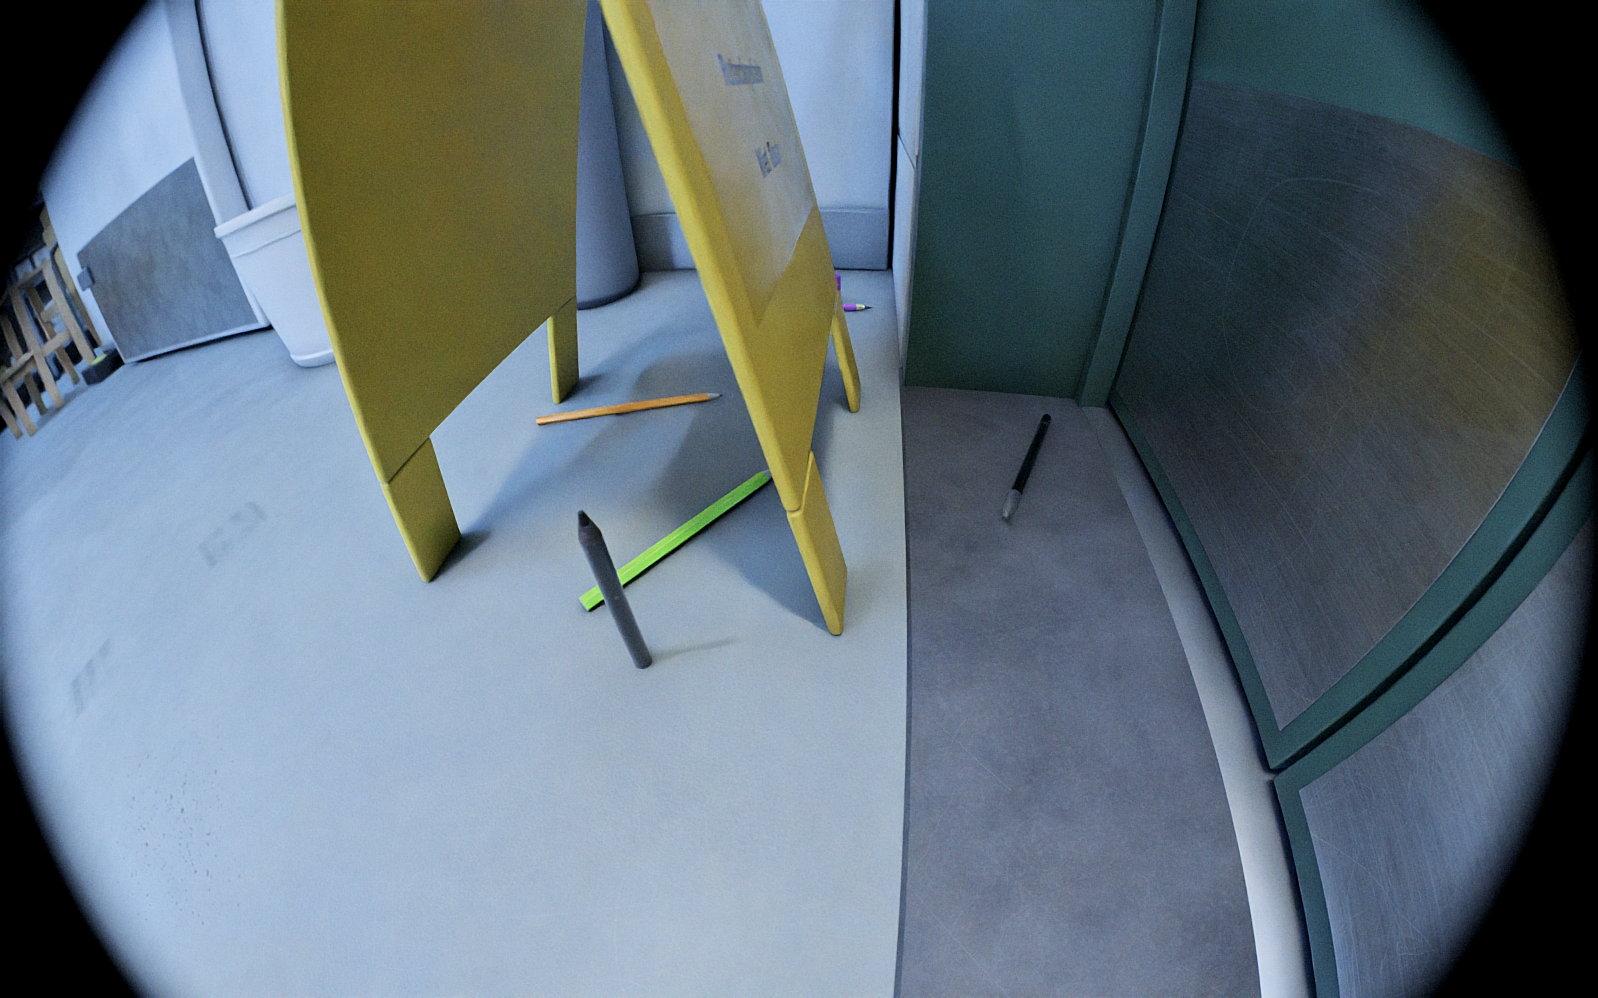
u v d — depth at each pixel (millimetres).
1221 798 211
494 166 289
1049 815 222
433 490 329
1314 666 191
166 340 892
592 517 391
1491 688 90
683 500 401
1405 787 120
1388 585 151
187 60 462
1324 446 196
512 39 248
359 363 231
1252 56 199
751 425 469
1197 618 292
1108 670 276
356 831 215
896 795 240
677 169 153
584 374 556
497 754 256
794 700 281
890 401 490
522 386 548
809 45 562
